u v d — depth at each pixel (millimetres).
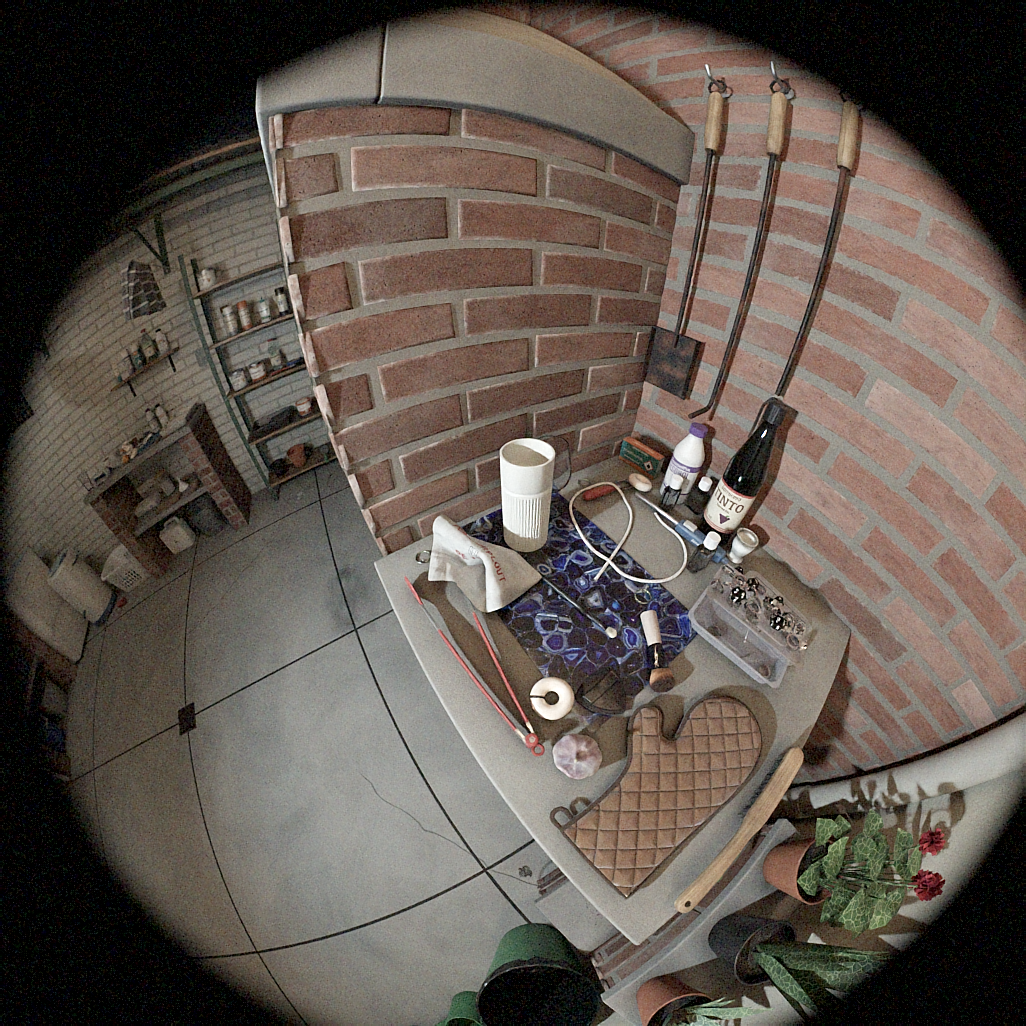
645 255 420
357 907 533
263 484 1936
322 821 731
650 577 529
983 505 178
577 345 492
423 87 93
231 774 734
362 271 240
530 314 404
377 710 1068
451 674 403
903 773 297
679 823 258
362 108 91
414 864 696
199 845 455
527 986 375
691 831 253
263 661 1112
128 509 1010
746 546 519
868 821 239
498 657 425
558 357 488
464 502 583
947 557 253
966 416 168
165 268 560
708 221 344
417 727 1046
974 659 208
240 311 1031
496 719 367
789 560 546
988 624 184
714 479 635
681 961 254
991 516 168
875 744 418
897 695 367
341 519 1759
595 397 611
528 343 441
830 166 127
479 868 717
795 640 368
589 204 306
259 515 1754
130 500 1042
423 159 173
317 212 163
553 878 651
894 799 285
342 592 1420
